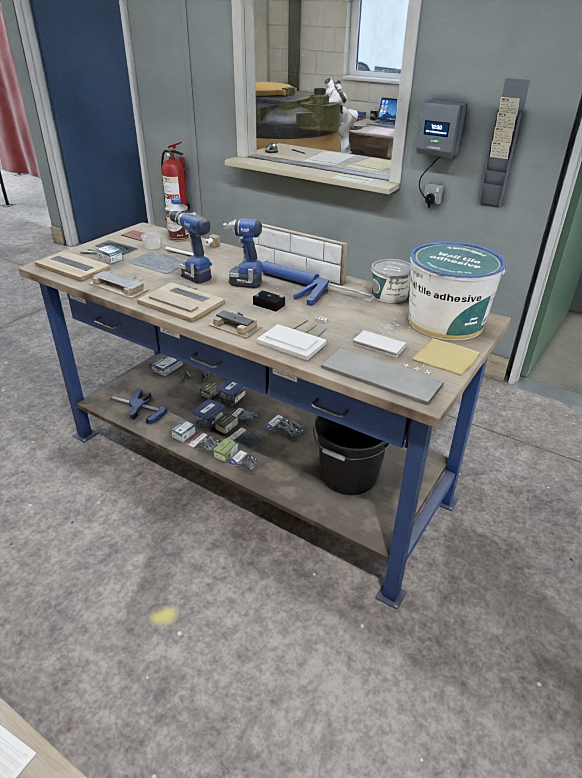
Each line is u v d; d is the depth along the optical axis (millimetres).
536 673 1853
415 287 1833
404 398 1578
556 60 2431
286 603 2058
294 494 2207
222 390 2649
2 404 3040
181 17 3312
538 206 2741
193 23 3294
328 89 5140
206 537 2306
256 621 1997
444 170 2905
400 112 2878
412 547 2038
